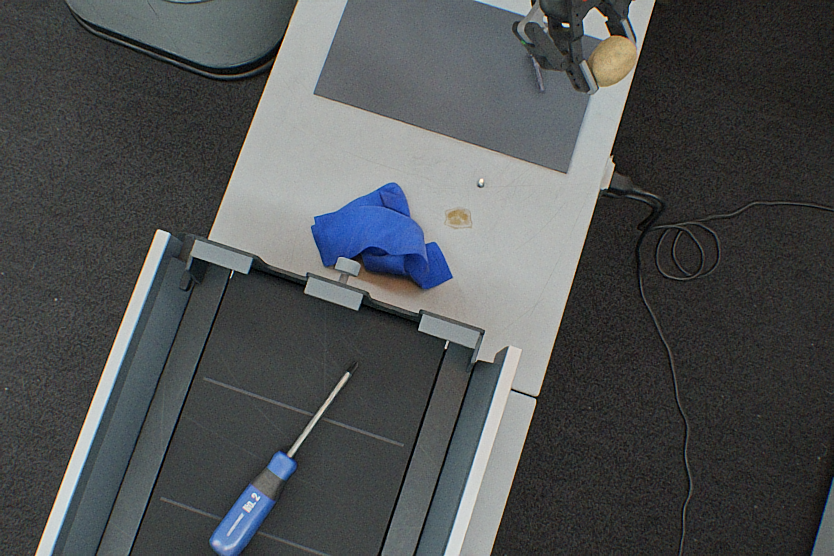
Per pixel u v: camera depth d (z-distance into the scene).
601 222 1.479
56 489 1.397
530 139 0.873
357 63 0.885
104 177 1.487
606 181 1.137
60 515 0.652
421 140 0.876
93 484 0.683
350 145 0.875
